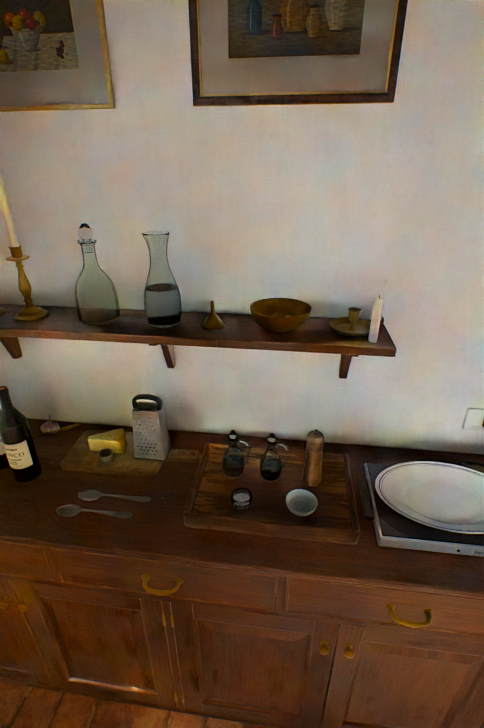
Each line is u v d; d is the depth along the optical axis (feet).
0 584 3.745
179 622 3.627
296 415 4.313
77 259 3.848
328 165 3.208
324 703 3.985
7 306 4.088
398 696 3.712
